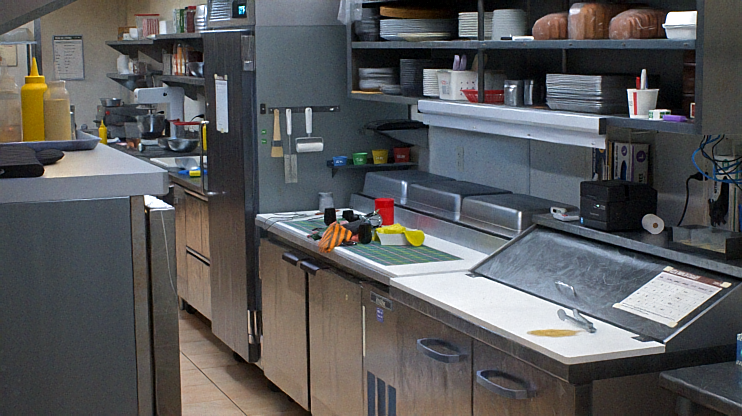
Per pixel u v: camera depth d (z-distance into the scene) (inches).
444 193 202.49
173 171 312.59
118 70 480.64
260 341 237.44
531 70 198.10
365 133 235.76
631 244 152.06
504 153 208.57
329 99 236.51
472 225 191.66
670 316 134.35
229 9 241.32
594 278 151.55
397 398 169.76
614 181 162.76
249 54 229.84
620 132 175.74
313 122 235.86
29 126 111.27
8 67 661.57
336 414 197.44
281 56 231.90
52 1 64.68
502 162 209.43
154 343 90.22
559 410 128.77
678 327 131.50
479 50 179.58
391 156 242.77
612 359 126.80
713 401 116.58
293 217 225.06
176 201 302.41
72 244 86.90
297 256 209.74
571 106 156.79
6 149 94.10
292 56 232.71
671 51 163.13
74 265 87.13
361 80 221.74
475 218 191.39
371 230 196.03
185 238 297.55
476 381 146.60
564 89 158.18
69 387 88.03
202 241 282.01
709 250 139.49
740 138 151.31
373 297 179.08
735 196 147.95
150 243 89.24
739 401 114.12
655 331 133.06
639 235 155.29
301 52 233.28
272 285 225.56
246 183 234.37
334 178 238.84
